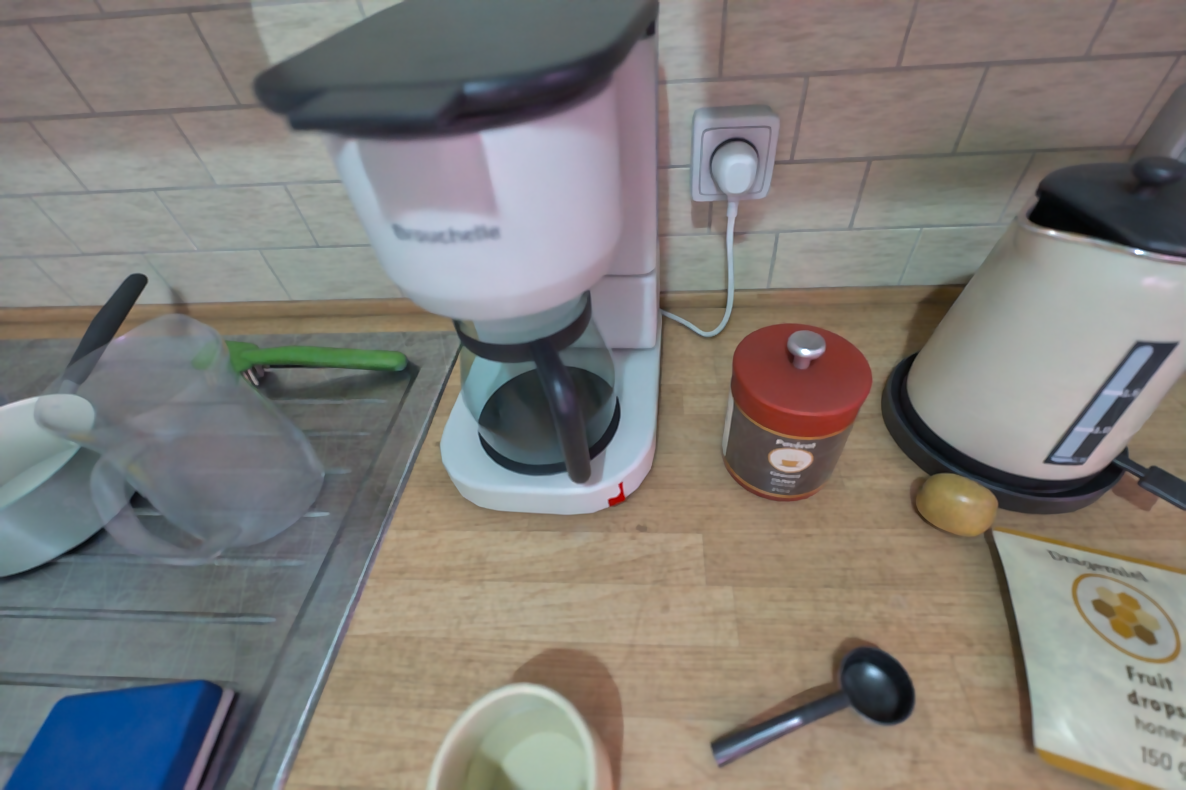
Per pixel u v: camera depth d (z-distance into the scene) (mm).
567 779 287
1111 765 269
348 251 575
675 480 433
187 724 300
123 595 394
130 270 609
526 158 215
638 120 339
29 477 476
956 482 363
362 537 410
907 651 328
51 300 650
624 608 359
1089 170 323
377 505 431
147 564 412
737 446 398
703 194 467
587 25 245
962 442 393
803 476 383
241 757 308
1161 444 428
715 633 344
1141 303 284
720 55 421
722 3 394
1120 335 297
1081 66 413
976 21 395
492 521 416
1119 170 318
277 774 299
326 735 315
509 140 207
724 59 421
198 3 411
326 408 528
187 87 457
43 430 478
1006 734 294
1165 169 276
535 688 249
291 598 384
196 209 546
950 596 351
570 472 332
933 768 285
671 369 532
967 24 397
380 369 548
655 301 452
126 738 293
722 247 549
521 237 237
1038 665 302
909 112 444
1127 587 325
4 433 462
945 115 444
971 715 302
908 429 429
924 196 498
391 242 246
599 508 406
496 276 248
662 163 487
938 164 475
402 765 302
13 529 385
